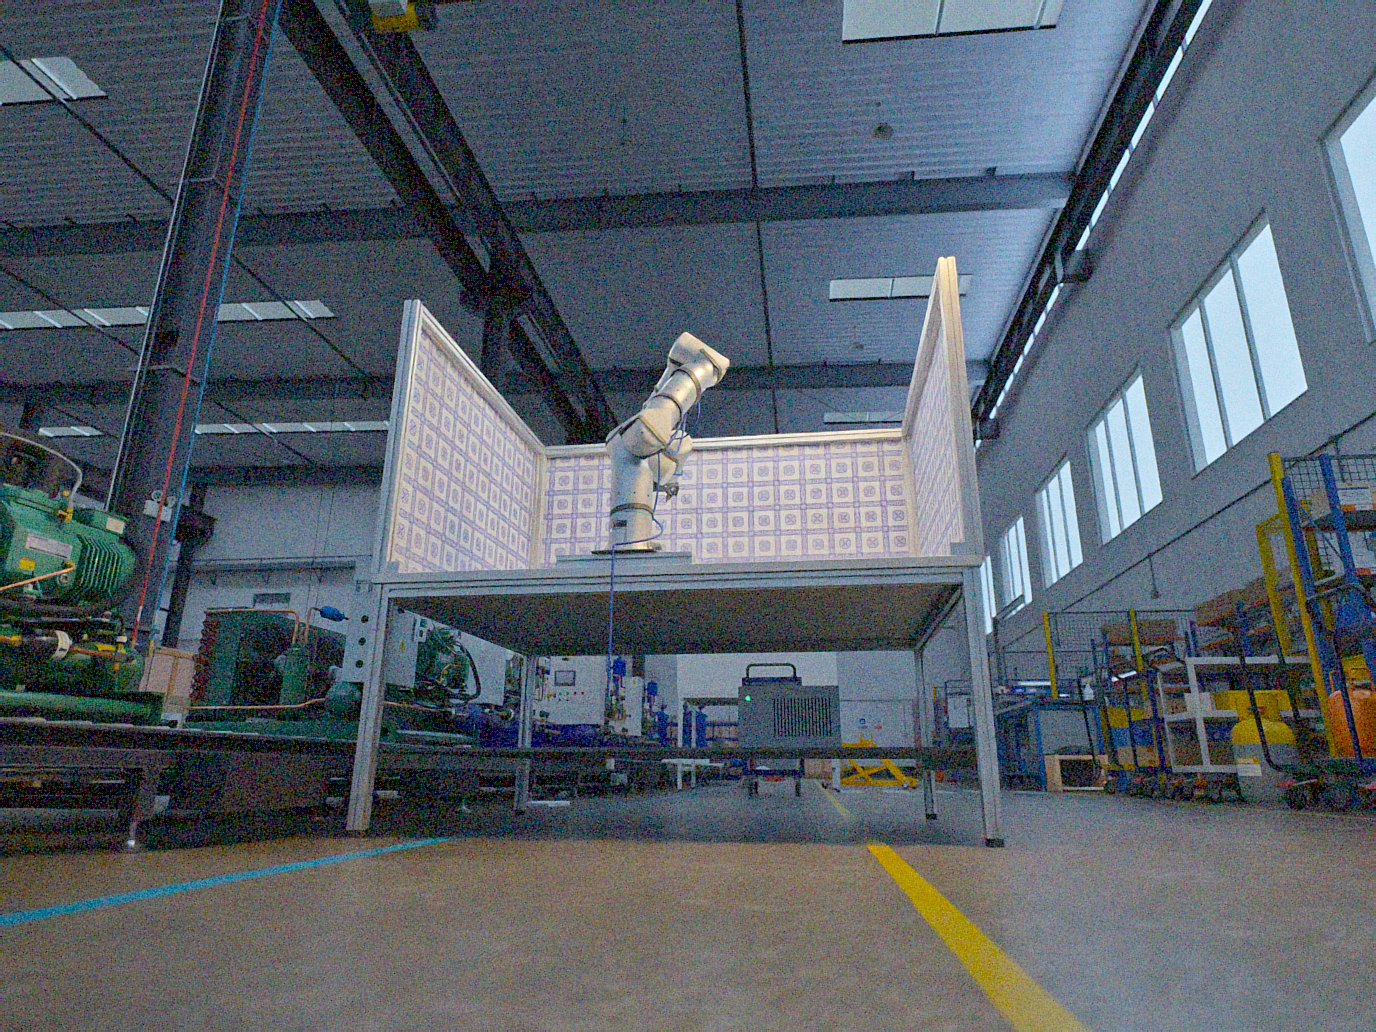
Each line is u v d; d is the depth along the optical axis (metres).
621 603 2.645
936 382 2.805
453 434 2.948
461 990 0.666
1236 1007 0.625
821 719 2.369
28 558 1.886
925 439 3.132
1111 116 12.453
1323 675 4.926
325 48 11.113
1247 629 8.980
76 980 0.694
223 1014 0.599
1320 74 8.161
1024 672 19.810
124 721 2.074
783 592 2.475
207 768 1.870
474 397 3.145
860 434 3.635
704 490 3.694
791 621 2.952
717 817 3.208
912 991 0.668
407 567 2.580
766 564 2.218
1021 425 19.376
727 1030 0.566
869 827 2.654
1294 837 2.296
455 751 2.243
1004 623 21.613
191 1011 0.606
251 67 8.401
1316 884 1.322
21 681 1.945
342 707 3.231
